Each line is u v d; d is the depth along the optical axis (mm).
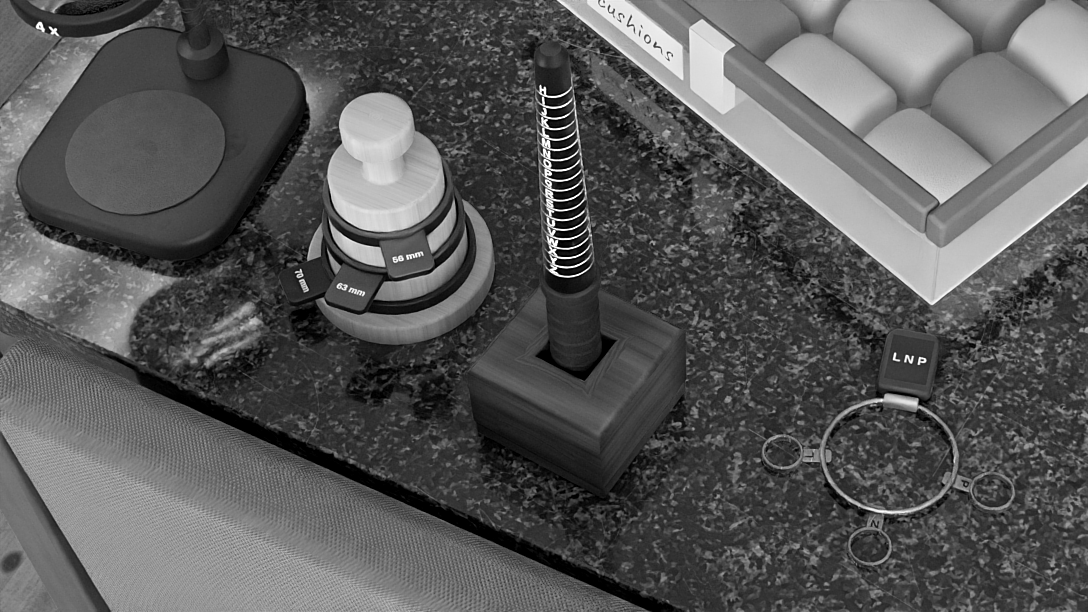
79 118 1221
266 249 1178
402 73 1244
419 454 1100
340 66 1250
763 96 1131
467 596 959
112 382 1033
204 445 1009
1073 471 1072
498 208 1185
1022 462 1077
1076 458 1076
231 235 1185
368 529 979
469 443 1102
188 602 1132
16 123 1241
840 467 1081
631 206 1181
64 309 1164
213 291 1165
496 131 1216
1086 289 1133
